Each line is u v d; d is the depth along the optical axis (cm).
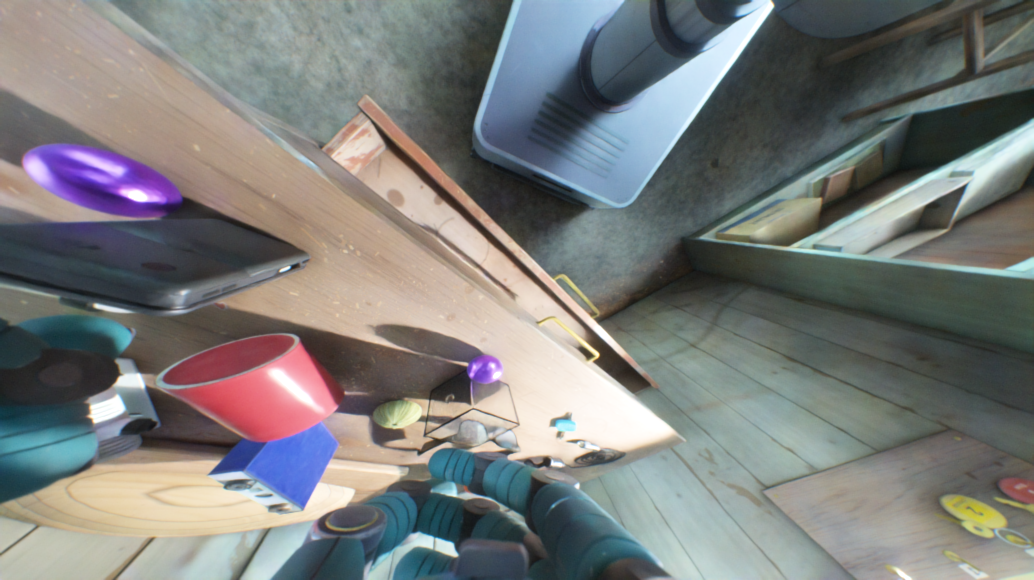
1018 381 51.9
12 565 28.0
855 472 54.0
